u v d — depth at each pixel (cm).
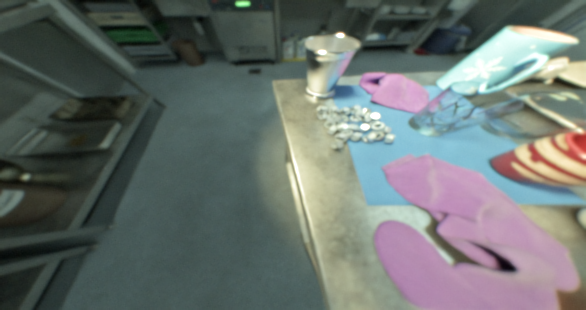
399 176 18.6
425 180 17.5
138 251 77.8
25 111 98.0
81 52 134.9
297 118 26.2
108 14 139.6
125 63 177.1
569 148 14.4
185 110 145.7
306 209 17.0
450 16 190.1
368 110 25.4
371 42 219.6
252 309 66.3
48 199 67.9
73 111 110.8
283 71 197.3
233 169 108.0
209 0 133.3
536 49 21.7
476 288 13.1
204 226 85.5
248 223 87.0
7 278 58.7
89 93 135.3
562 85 35.3
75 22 134.7
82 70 133.2
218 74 188.7
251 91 167.8
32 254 76.1
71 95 116.7
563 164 14.7
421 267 13.6
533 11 191.7
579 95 29.5
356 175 19.7
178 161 111.0
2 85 91.2
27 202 62.0
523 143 23.9
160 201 93.3
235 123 136.5
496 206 15.7
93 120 106.2
